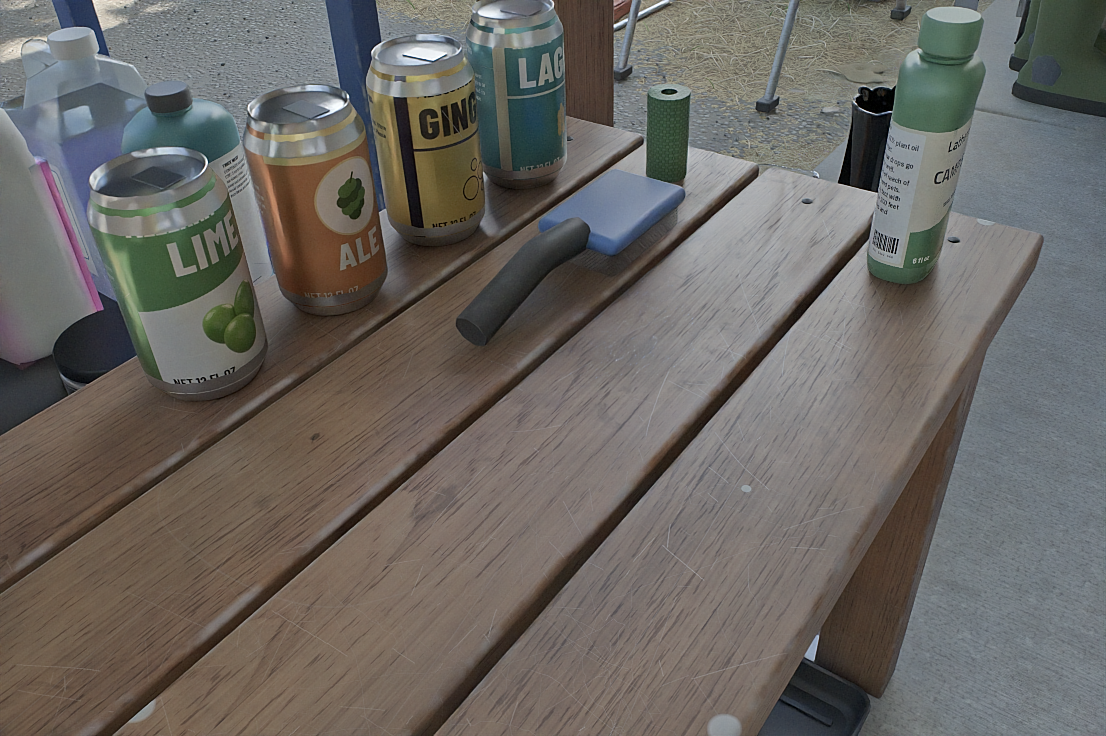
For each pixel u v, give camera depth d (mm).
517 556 424
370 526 441
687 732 354
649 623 393
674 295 583
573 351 542
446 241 635
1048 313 1331
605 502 448
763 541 426
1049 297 1361
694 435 502
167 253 457
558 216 609
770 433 482
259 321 520
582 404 505
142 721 366
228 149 983
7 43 2417
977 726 844
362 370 535
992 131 1798
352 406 511
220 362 500
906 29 2266
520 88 648
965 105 518
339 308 572
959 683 878
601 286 594
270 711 367
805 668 869
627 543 428
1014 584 965
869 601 809
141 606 409
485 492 456
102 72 1164
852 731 833
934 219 557
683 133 682
